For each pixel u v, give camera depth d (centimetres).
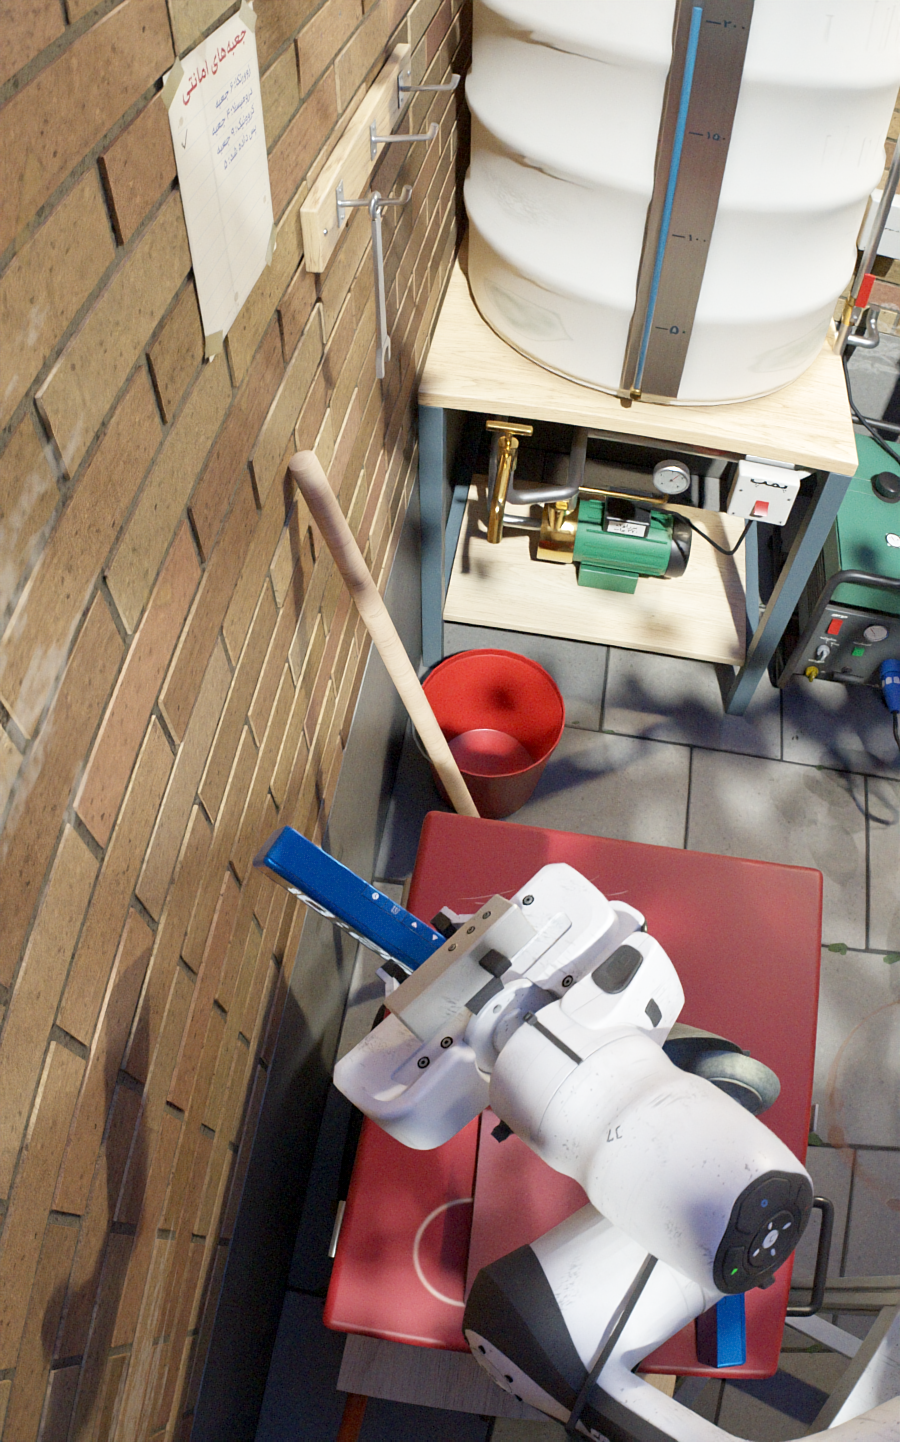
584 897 61.0
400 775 206.6
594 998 53.3
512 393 150.0
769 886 107.0
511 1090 51.8
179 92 48.7
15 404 41.7
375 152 90.2
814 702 213.8
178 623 69.3
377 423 129.6
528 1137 51.1
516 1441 144.2
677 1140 44.1
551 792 204.2
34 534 46.4
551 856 109.3
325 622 118.0
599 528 194.4
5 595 44.7
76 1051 61.2
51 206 40.3
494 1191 90.1
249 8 54.2
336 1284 88.0
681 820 200.8
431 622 203.9
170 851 75.1
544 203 125.1
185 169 52.8
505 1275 48.2
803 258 123.5
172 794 73.8
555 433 244.7
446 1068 55.5
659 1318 46.4
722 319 130.1
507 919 55.7
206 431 67.5
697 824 200.3
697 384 142.6
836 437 146.3
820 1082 174.1
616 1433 40.5
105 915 63.4
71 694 54.0
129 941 68.3
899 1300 88.7
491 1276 48.5
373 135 88.2
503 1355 45.5
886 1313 89.8
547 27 100.1
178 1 44.9
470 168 141.6
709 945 104.0
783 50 92.2
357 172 86.2
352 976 186.9
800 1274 156.5
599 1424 41.3
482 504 218.2
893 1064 174.8
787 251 121.2
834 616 189.2
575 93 106.8
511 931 55.9
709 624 202.4
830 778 204.7
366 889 64.7
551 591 206.5
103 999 65.2
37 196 38.2
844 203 115.7
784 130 102.8
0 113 33.1
